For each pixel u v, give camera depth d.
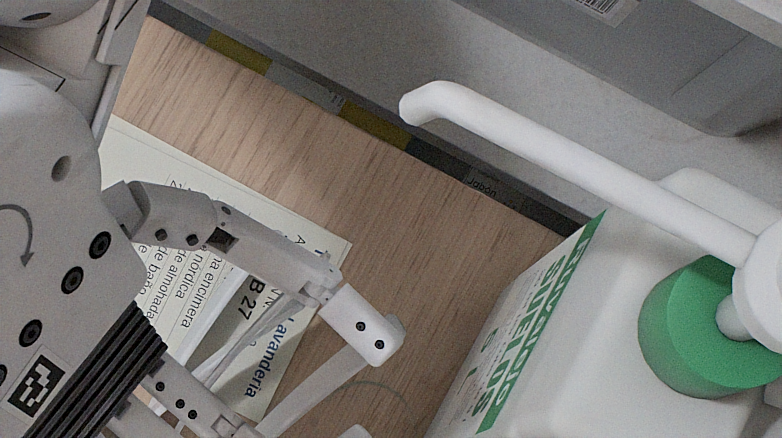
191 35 1.296
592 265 0.553
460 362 0.748
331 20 0.932
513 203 1.261
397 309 0.752
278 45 0.930
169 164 0.762
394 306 0.752
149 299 0.751
